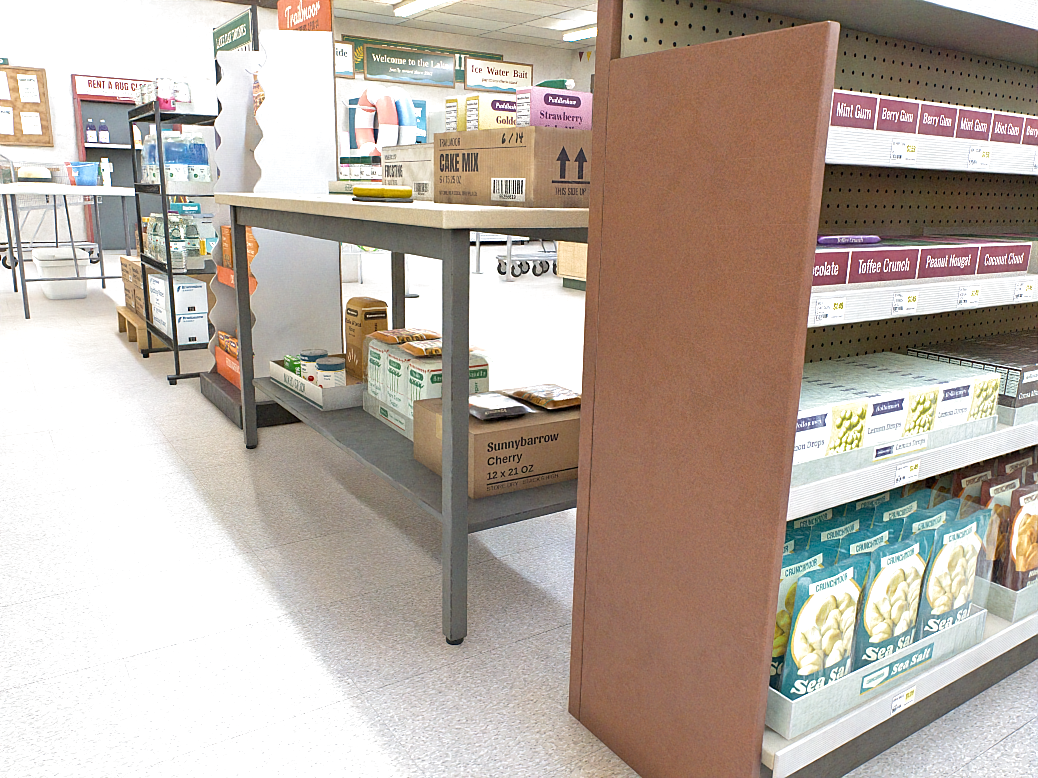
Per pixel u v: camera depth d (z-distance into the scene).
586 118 1.408
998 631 1.218
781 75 0.805
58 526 1.894
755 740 0.939
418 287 6.516
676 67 0.920
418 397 1.835
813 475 0.965
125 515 1.965
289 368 2.371
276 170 2.558
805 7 1.099
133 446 2.474
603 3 1.009
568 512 2.044
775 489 0.870
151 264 3.411
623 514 1.091
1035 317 1.763
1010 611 1.245
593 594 1.169
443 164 1.533
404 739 1.192
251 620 1.507
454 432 1.339
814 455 0.964
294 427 2.704
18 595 1.577
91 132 8.733
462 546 1.397
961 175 1.489
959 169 1.045
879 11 1.113
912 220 1.433
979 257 1.141
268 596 1.595
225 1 9.434
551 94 1.353
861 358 1.250
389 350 1.983
